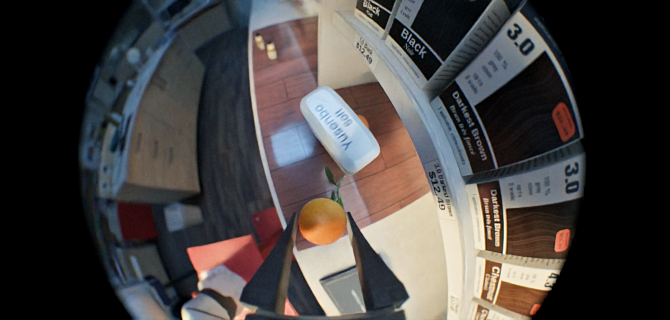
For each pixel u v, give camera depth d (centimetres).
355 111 39.8
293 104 39.0
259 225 107.1
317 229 13.3
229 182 113.9
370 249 10.5
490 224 7.5
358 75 37.8
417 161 37.8
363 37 14.7
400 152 38.0
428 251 32.0
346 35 17.7
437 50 8.4
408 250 32.0
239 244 33.0
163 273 57.8
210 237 98.9
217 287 21.0
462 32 5.1
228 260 31.1
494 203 7.2
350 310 25.7
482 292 6.0
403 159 37.6
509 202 5.5
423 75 11.6
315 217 13.8
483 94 6.3
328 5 15.4
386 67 13.7
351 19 15.9
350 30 16.1
